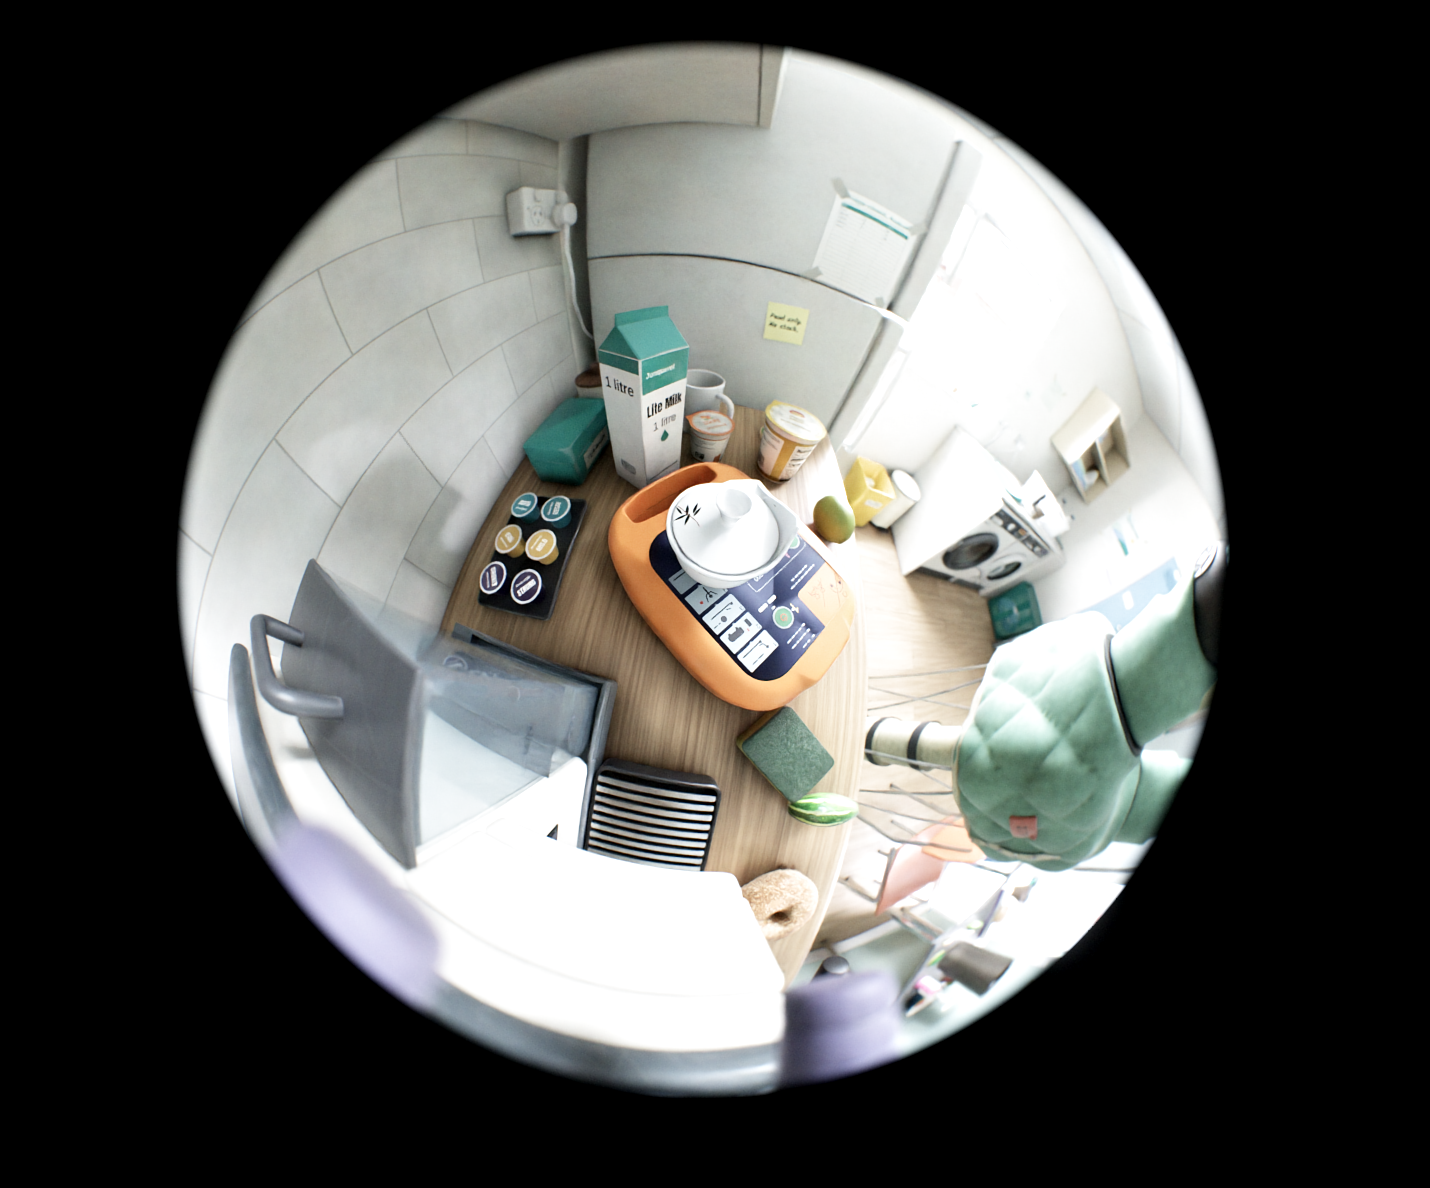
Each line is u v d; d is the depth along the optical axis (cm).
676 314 33.8
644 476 32.0
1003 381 56.6
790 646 22.0
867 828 76.5
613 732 22.4
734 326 35.1
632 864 5.9
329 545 6.7
